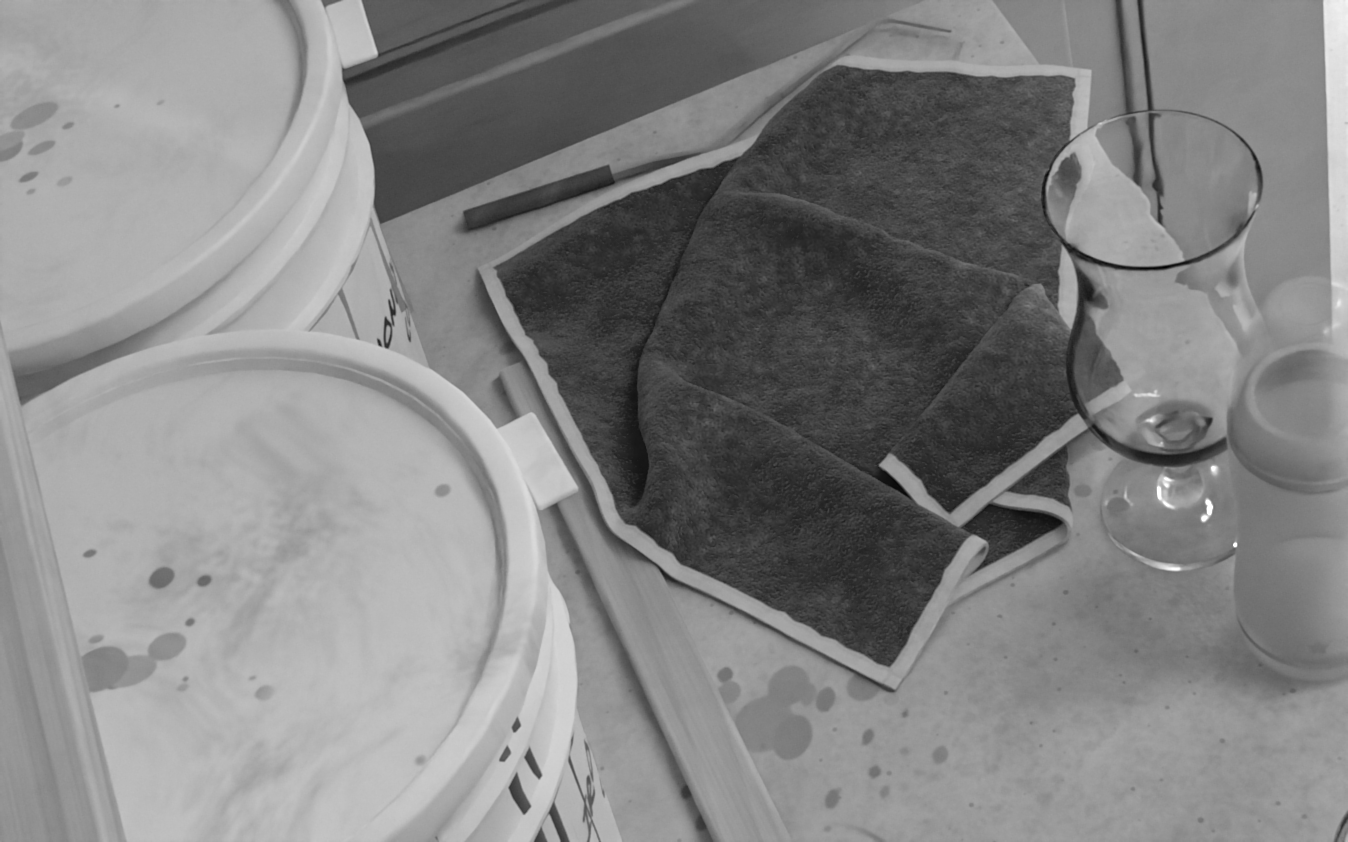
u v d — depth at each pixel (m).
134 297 0.933
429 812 0.766
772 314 1.185
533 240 1.247
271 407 0.892
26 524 0.599
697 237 1.214
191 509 0.869
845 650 1.059
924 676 1.045
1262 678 1.009
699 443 1.128
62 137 1.013
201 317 0.966
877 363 1.154
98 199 0.983
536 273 1.226
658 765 1.046
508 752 0.811
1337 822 0.962
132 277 0.951
